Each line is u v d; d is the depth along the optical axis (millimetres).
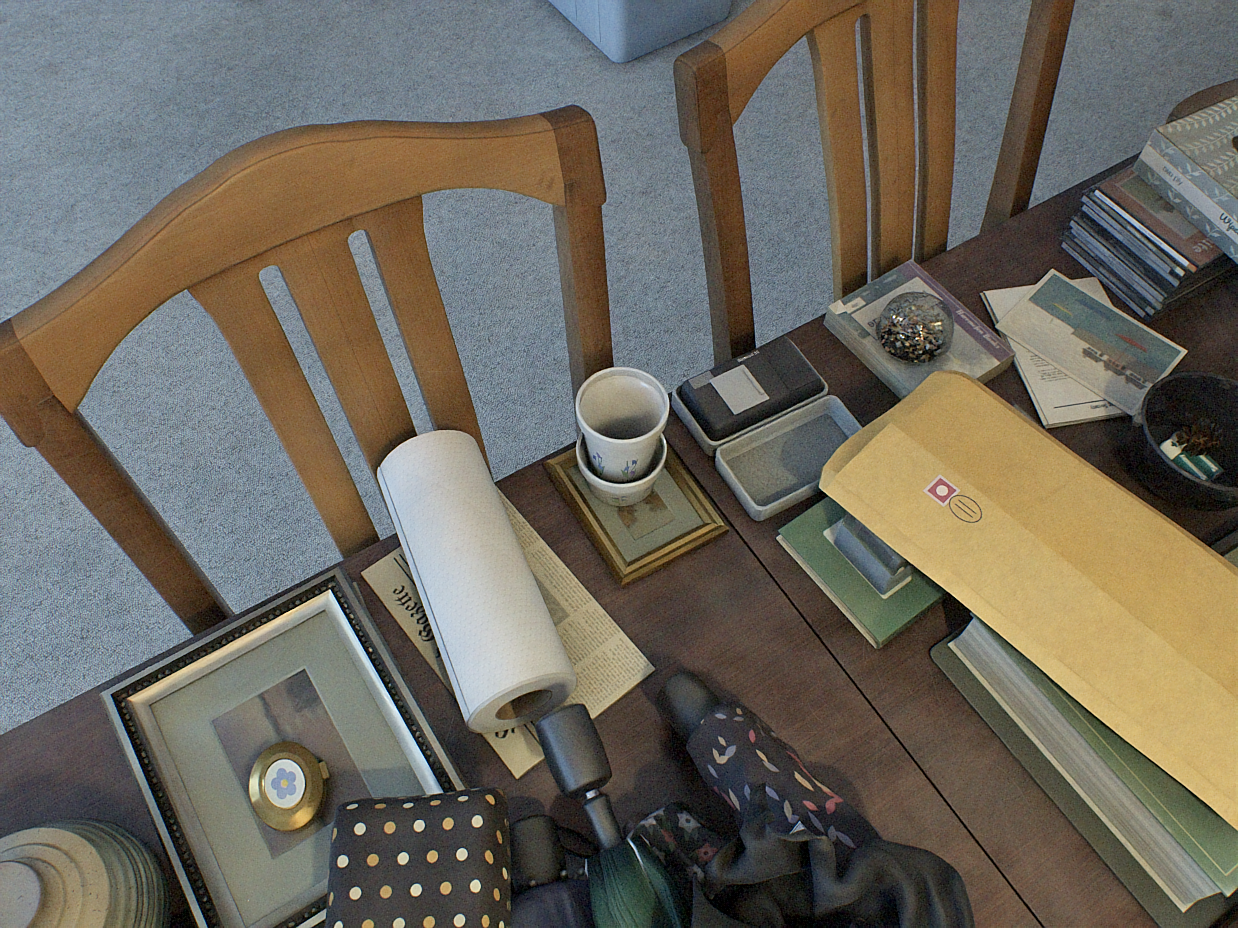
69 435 720
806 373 938
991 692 817
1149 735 704
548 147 792
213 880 699
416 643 832
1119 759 729
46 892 627
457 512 798
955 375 889
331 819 728
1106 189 995
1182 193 968
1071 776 782
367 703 771
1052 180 2213
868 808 775
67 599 1662
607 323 919
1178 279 980
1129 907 743
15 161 2177
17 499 1755
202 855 707
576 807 771
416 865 650
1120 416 966
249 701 771
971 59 2419
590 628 840
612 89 2337
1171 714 705
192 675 774
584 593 858
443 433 840
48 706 1570
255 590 1677
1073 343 1003
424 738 749
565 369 1923
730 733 713
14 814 760
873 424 853
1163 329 1025
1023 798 782
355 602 801
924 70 991
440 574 779
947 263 1064
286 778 719
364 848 657
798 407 940
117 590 1672
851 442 839
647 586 867
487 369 1919
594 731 693
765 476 920
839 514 889
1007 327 1011
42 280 2008
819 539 876
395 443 871
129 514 778
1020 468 829
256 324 765
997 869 758
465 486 814
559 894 684
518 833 719
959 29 2477
